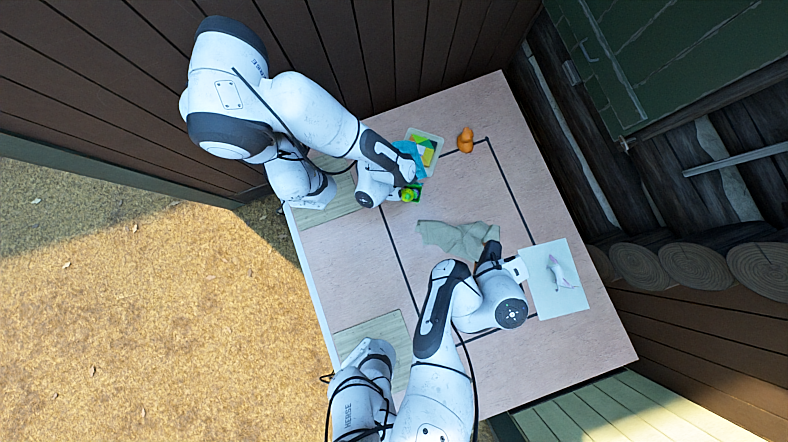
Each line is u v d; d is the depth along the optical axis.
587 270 0.994
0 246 1.895
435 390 0.363
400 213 1.043
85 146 0.910
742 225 0.708
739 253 0.613
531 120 1.370
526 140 1.068
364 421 0.528
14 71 0.627
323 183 0.916
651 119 0.779
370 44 0.922
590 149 1.090
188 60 0.747
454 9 0.908
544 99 1.261
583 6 0.840
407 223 1.037
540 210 1.029
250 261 1.829
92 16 0.579
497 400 0.944
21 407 1.746
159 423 1.707
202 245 1.853
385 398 0.653
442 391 0.361
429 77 1.233
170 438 1.693
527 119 1.483
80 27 0.594
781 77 0.547
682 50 0.657
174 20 0.641
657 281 0.864
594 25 0.830
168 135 0.995
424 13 0.880
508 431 1.361
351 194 1.047
